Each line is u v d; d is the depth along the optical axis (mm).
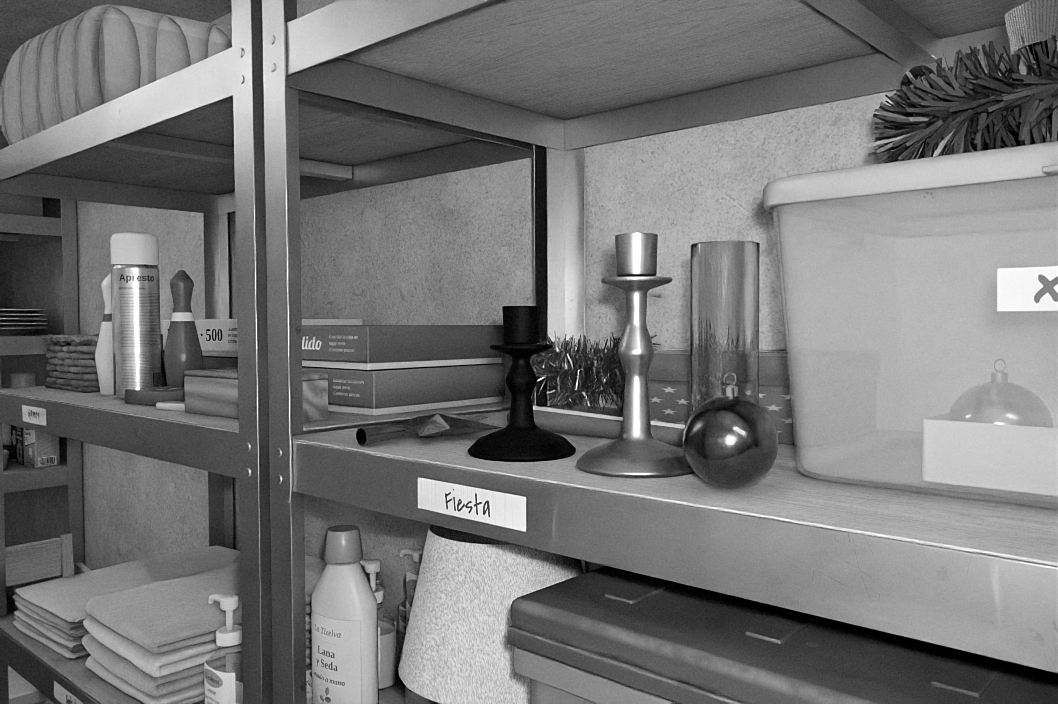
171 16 1223
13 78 1332
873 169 512
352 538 1000
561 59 842
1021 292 469
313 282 1511
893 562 413
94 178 1514
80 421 1115
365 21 682
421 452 694
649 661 520
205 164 1385
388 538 1387
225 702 987
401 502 668
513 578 741
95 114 1052
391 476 676
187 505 1866
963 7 709
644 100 999
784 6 704
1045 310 462
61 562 2103
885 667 477
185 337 1194
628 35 773
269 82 775
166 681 1077
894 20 697
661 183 1011
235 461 843
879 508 478
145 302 1199
